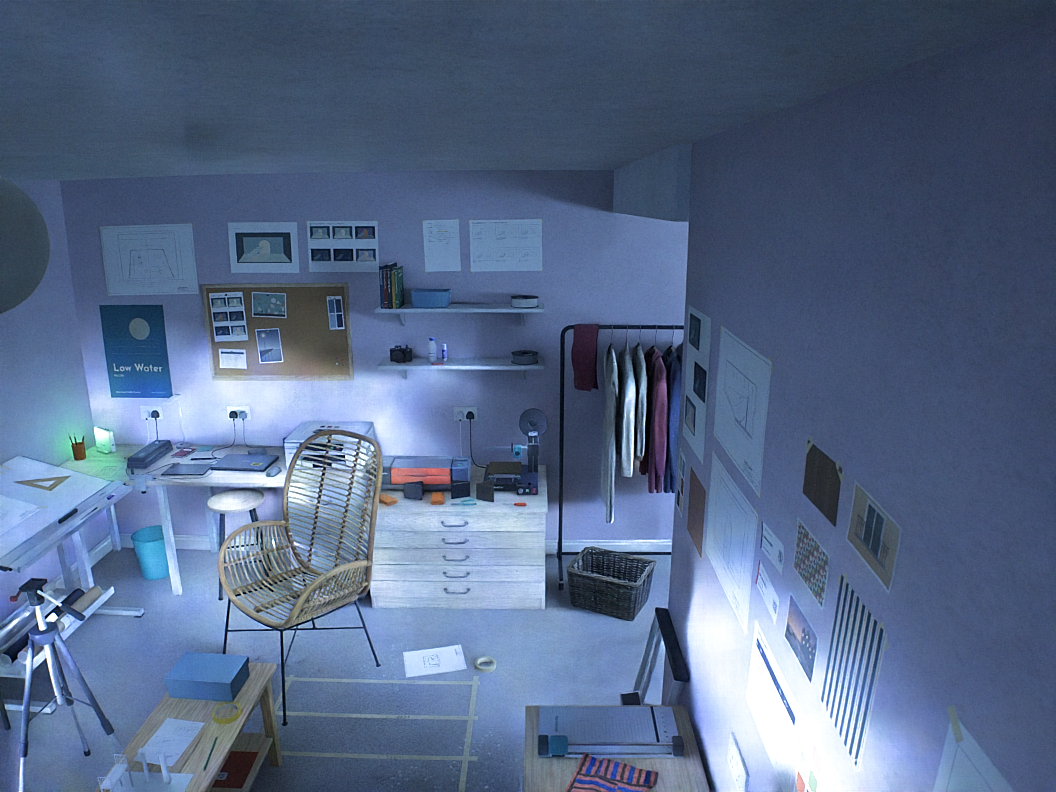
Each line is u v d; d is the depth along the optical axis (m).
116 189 4.111
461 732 3.053
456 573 3.930
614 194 4.042
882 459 0.964
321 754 2.908
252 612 3.149
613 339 4.314
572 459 4.506
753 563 1.555
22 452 3.807
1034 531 0.648
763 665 1.467
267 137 1.912
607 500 4.057
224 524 4.212
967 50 0.744
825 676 1.142
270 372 4.371
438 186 4.100
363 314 4.289
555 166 3.669
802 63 0.902
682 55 0.873
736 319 1.702
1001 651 0.691
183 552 4.631
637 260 4.195
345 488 3.906
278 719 3.111
